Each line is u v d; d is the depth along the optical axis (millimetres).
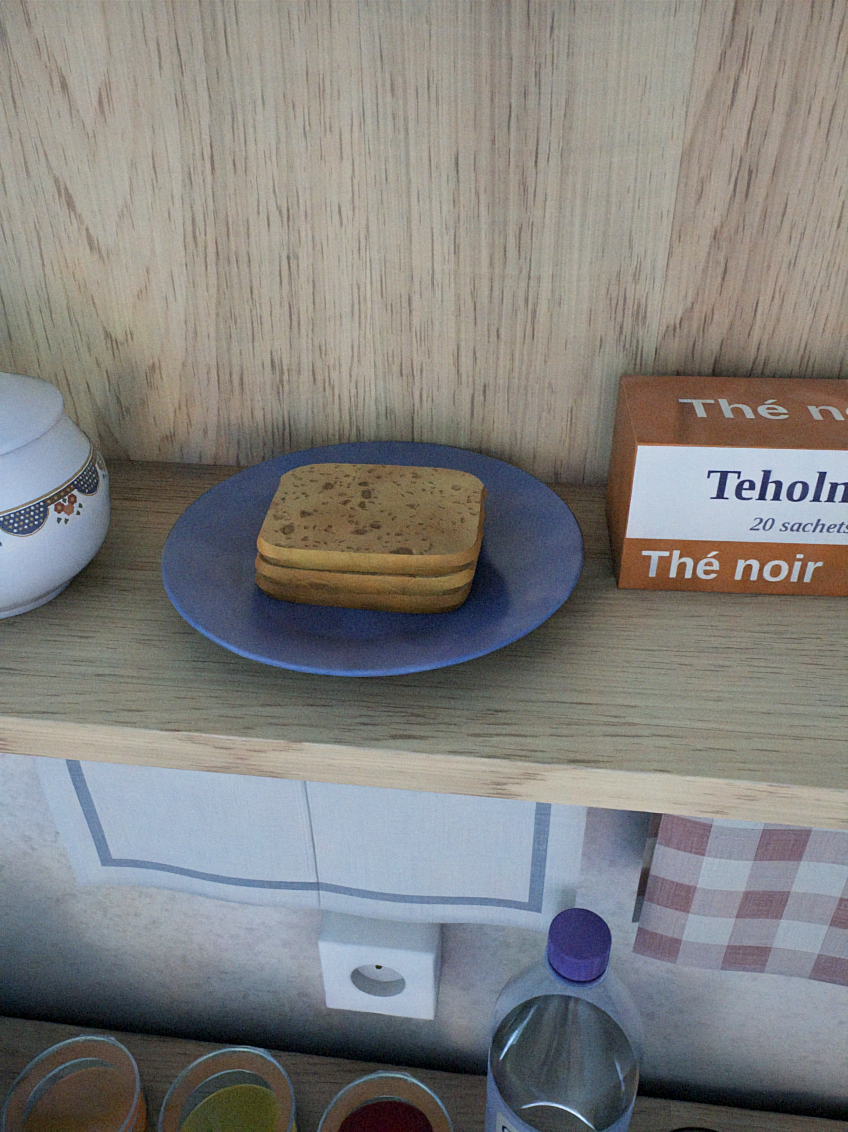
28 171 397
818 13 330
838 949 526
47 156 393
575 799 307
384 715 319
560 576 355
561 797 307
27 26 366
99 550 405
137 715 321
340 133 373
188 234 404
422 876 530
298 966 738
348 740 310
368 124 370
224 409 449
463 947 696
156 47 364
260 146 380
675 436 343
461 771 307
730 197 368
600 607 367
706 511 353
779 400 368
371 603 352
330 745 308
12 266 422
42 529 337
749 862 494
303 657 318
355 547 344
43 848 694
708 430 347
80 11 360
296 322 420
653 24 339
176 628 360
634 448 342
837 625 356
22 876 718
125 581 386
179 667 341
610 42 344
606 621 360
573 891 521
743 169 362
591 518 421
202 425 455
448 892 537
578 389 420
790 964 542
